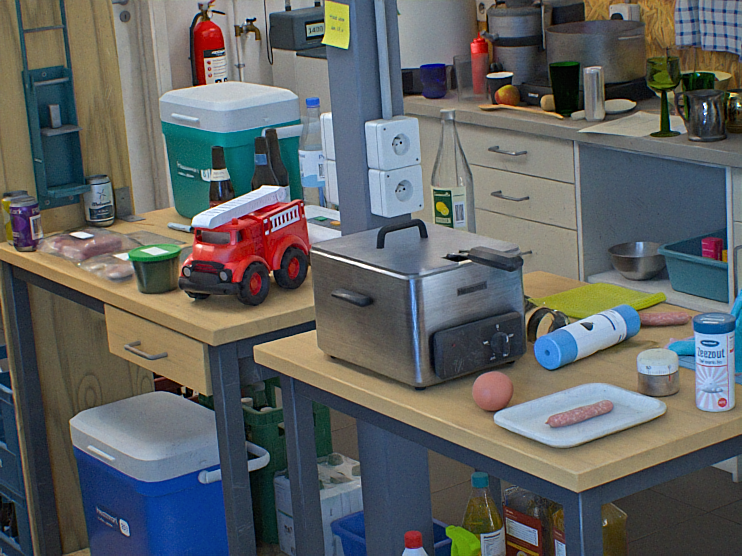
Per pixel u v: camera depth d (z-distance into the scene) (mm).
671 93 4978
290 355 3001
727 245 4928
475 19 5626
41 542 4152
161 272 3443
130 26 7803
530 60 5379
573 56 5094
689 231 5209
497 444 2526
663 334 2960
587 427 2547
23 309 3999
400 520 3355
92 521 4010
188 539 3808
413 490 3361
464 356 2753
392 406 2737
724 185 5260
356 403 2892
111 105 4088
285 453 4090
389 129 3124
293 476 3110
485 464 2623
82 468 3987
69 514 4212
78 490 4214
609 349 2901
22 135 3975
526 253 5159
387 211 3152
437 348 2728
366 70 3132
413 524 3375
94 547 4036
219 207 3341
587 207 4961
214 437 3806
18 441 4153
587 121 4909
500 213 5271
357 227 3226
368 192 3181
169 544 3786
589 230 4981
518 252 2810
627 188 5036
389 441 3307
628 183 5035
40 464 4092
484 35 5359
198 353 3258
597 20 5327
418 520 3381
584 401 2657
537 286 3306
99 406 4049
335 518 3936
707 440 2525
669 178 5125
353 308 2846
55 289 3787
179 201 4090
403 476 3341
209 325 3215
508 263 2650
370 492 3384
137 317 3445
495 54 5429
